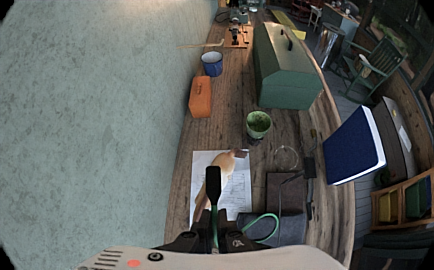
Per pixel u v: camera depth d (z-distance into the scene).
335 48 1.435
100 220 0.150
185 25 0.433
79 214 0.116
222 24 0.887
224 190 0.404
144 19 0.219
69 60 0.099
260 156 0.440
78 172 0.127
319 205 0.347
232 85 0.581
